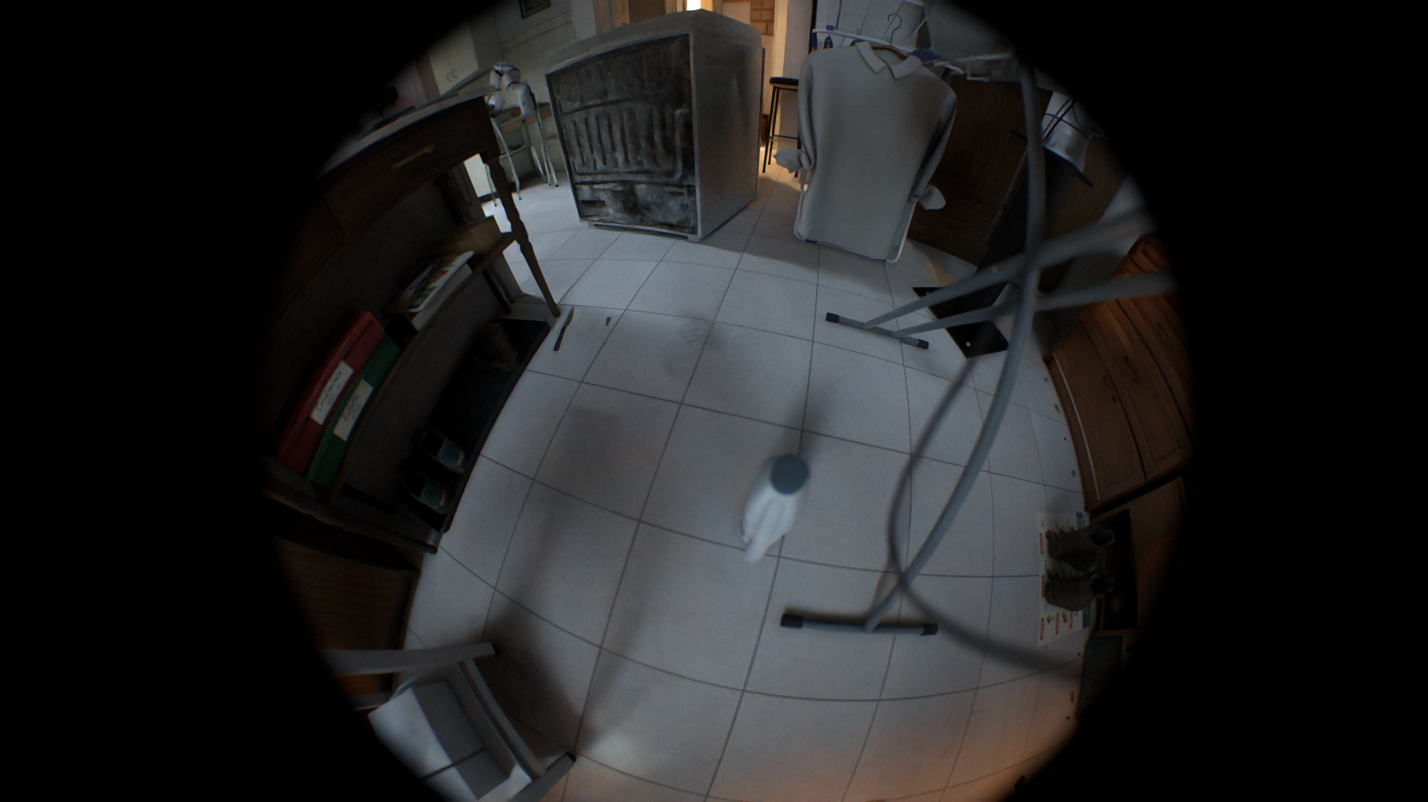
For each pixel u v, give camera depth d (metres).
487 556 0.559
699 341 0.883
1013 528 0.578
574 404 0.777
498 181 0.490
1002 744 0.255
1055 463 0.665
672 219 1.113
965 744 0.293
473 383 0.817
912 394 0.798
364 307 0.408
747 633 0.514
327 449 0.248
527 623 0.492
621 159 0.914
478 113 0.314
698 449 0.717
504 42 0.836
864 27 0.612
